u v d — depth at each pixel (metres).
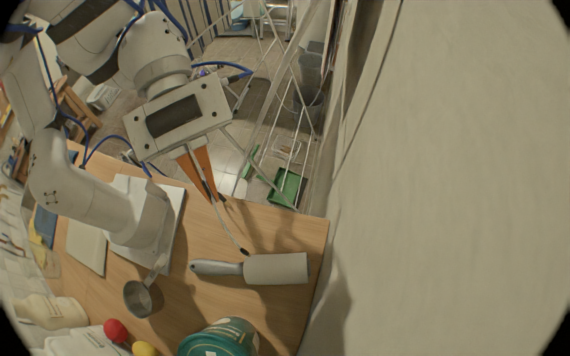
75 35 0.071
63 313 0.136
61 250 0.280
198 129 0.209
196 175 0.226
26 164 0.598
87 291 0.249
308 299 0.297
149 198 0.296
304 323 0.276
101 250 0.298
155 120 0.178
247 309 0.287
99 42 0.104
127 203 0.265
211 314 0.278
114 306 0.251
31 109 0.085
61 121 0.154
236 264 0.296
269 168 1.404
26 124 0.084
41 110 0.106
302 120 1.481
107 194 0.216
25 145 0.090
